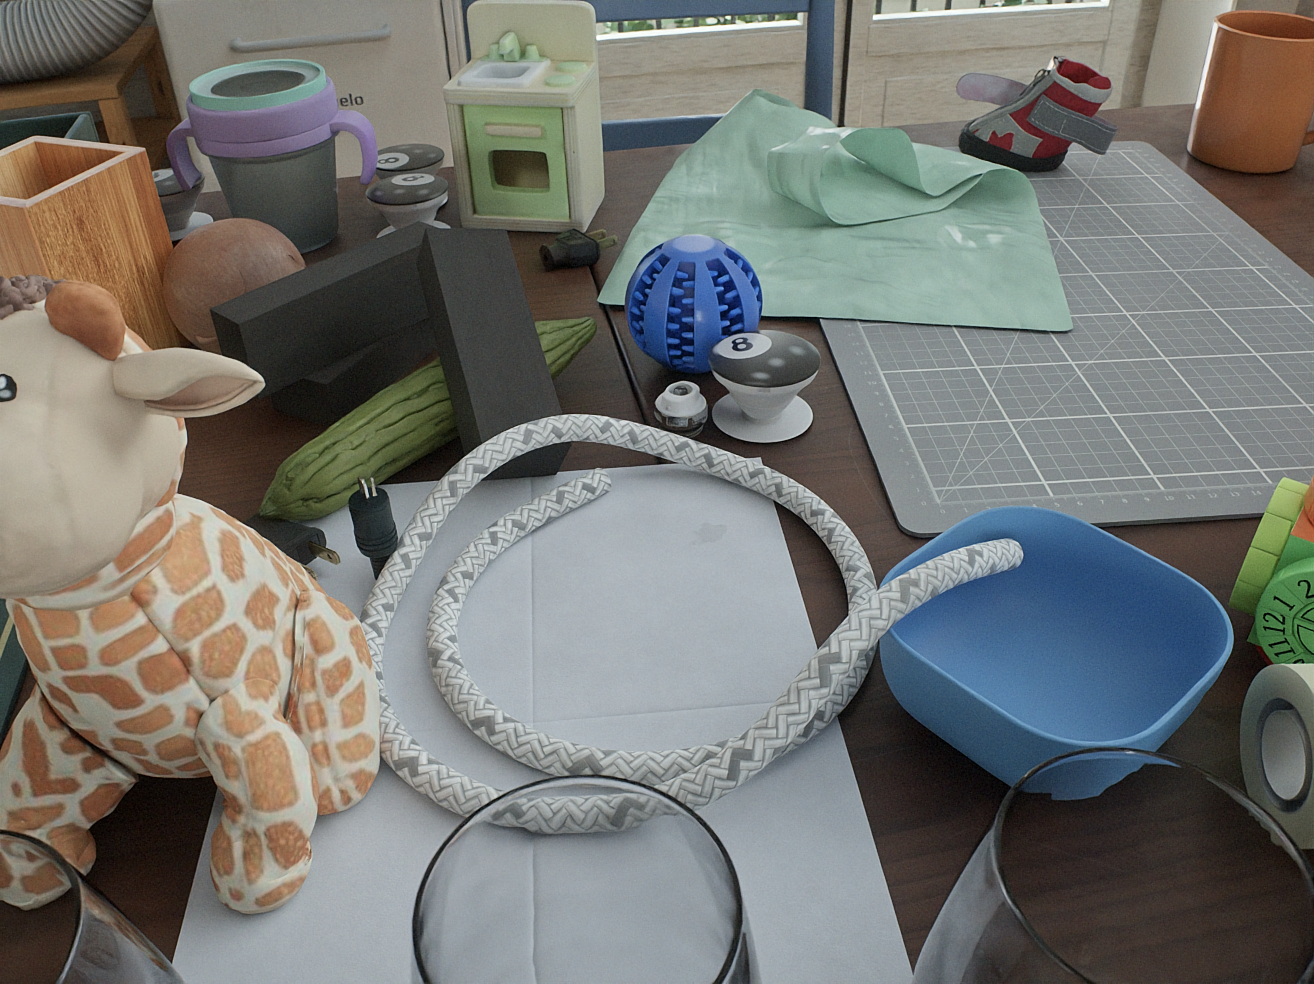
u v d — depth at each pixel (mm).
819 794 358
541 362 503
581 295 649
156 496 277
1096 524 463
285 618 339
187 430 544
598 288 662
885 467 498
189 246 558
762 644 414
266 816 312
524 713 389
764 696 393
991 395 545
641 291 550
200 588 299
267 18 1605
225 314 502
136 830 353
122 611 284
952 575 367
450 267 514
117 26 1680
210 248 554
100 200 535
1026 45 2298
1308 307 612
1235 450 502
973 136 791
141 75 2048
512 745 366
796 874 334
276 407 554
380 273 544
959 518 467
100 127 2019
